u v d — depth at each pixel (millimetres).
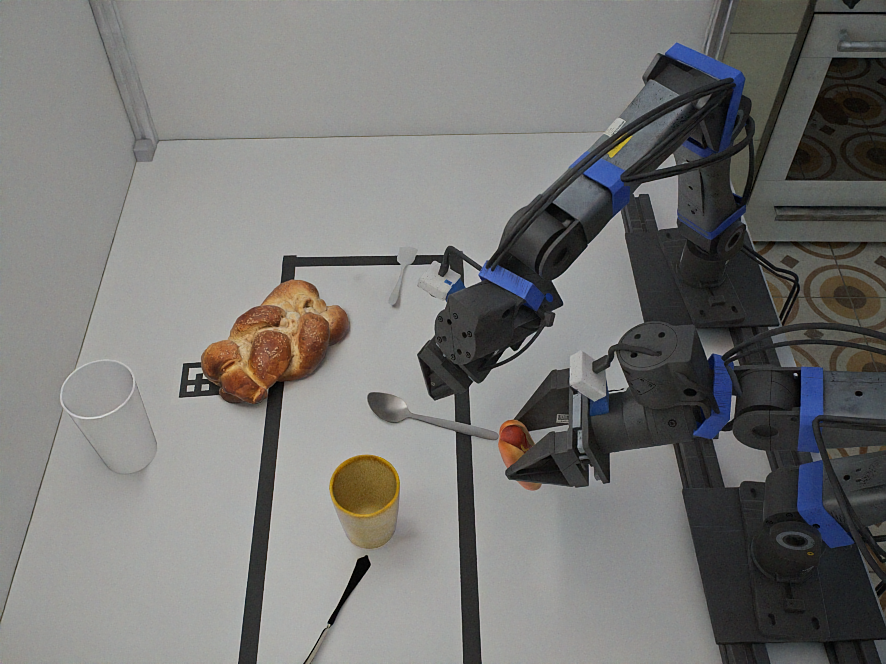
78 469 1152
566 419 946
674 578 1056
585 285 1356
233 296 1342
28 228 1120
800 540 920
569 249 898
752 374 830
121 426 1063
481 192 1490
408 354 1271
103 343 1285
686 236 1213
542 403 929
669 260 1313
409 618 1025
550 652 1000
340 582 1053
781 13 1820
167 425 1195
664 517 1107
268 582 1053
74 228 1266
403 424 1195
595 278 1365
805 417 771
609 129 913
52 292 1187
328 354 1271
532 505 1118
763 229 2325
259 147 1566
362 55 1458
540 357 1267
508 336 912
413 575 1059
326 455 1164
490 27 1425
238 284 1358
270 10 1391
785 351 1278
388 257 1394
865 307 2258
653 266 1317
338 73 1483
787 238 2350
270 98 1518
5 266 1057
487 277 905
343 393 1228
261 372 1184
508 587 1049
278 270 1377
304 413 1207
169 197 1484
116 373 1100
